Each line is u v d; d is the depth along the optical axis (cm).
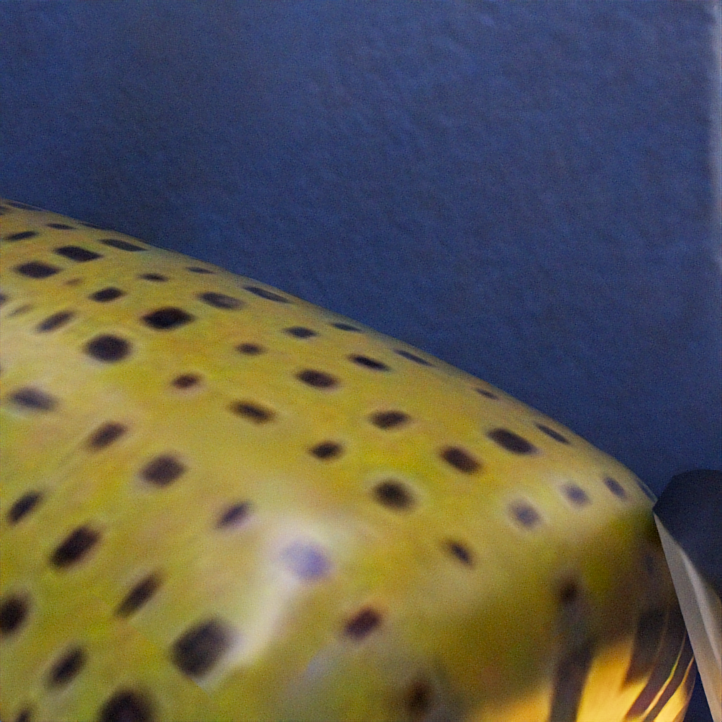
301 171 12.3
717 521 6.8
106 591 8.0
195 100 12.6
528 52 11.3
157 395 9.0
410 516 8.2
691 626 7.5
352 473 8.4
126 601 8.0
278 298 10.3
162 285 10.1
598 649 8.4
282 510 8.2
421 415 9.0
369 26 11.8
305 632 7.7
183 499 8.3
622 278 11.3
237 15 12.3
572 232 11.4
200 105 12.6
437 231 11.9
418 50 11.6
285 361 9.3
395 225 12.1
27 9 13.1
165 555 8.1
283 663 7.6
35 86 13.3
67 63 13.1
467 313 12.0
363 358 9.5
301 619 7.7
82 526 8.4
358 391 9.1
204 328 9.6
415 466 8.5
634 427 11.5
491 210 11.7
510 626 8.0
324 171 12.2
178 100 12.7
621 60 11.0
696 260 11.0
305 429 8.7
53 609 8.1
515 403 9.7
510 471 8.7
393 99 11.8
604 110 11.1
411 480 8.4
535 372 11.8
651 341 11.3
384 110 11.9
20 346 9.5
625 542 8.8
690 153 10.9
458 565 8.0
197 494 8.4
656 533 9.2
